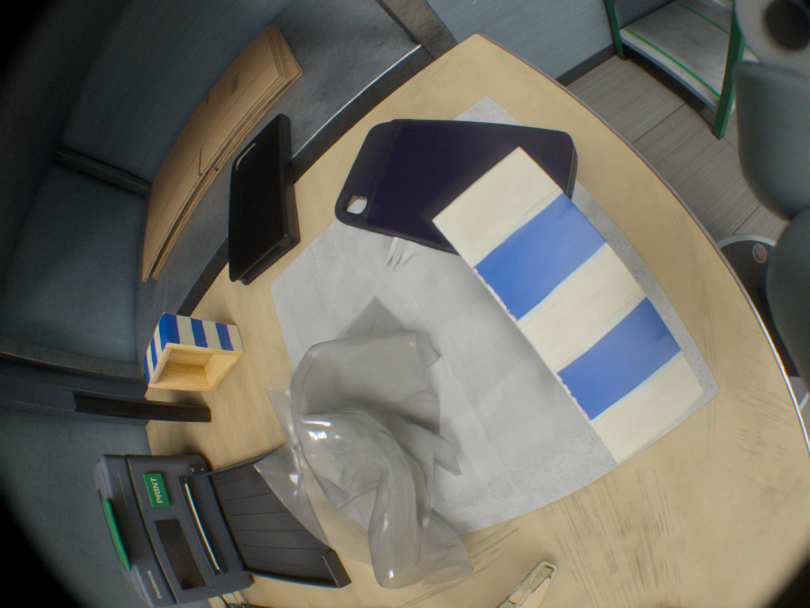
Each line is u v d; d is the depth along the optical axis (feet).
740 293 0.376
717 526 0.288
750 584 0.187
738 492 0.290
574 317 0.252
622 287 0.238
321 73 1.081
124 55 1.333
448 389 0.598
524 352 0.544
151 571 0.479
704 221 2.615
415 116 0.782
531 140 0.556
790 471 0.236
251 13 1.709
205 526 0.769
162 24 1.350
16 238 0.938
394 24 0.950
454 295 0.630
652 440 0.405
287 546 0.697
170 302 1.358
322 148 1.037
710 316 0.401
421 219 0.634
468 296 0.618
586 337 0.248
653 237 0.476
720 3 1.139
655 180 0.485
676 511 0.345
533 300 0.264
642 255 0.482
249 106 1.154
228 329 0.925
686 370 0.214
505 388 0.547
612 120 3.301
